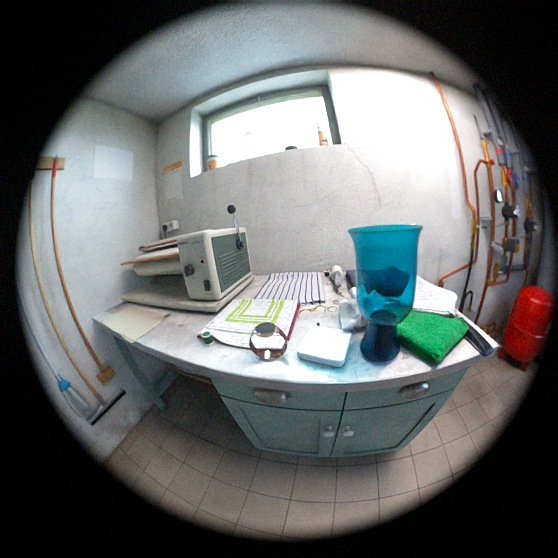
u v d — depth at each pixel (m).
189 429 0.633
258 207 0.896
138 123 0.659
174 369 0.942
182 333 0.430
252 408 0.385
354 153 0.722
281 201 0.865
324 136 0.756
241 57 0.467
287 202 0.861
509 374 0.364
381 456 0.419
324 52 0.456
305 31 0.306
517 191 0.418
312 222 0.865
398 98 0.546
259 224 0.921
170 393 0.883
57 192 0.270
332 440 0.386
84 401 0.268
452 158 0.575
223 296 0.584
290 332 0.408
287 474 0.422
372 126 0.652
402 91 0.518
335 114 0.775
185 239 0.514
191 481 0.313
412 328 0.299
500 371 0.447
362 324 0.390
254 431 0.452
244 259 0.768
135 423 0.535
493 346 0.169
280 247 0.933
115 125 0.488
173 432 0.581
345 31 0.274
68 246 0.388
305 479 0.389
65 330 0.328
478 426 0.262
